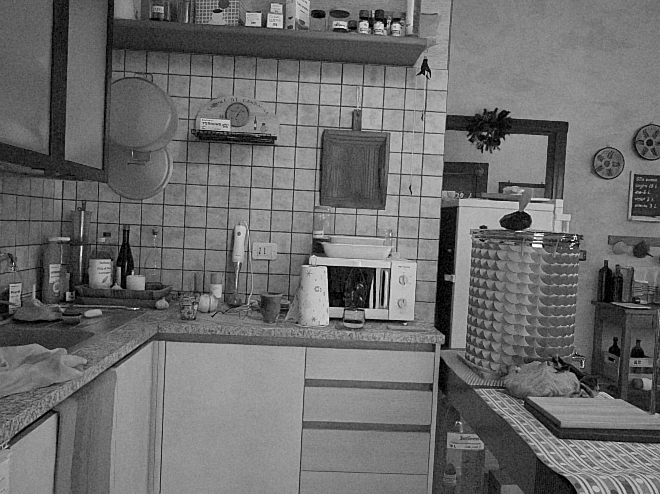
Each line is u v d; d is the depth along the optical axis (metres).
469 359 1.930
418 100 2.594
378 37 2.277
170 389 2.027
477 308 1.890
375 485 2.072
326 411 2.053
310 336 2.018
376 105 2.588
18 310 1.906
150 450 2.034
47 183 2.402
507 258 1.794
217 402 2.036
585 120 4.021
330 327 2.084
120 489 1.718
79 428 1.348
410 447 2.071
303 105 2.575
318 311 2.070
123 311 2.196
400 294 2.241
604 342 4.098
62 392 1.220
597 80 4.012
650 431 1.348
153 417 2.029
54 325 1.891
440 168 2.612
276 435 2.049
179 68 2.546
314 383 2.093
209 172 2.572
